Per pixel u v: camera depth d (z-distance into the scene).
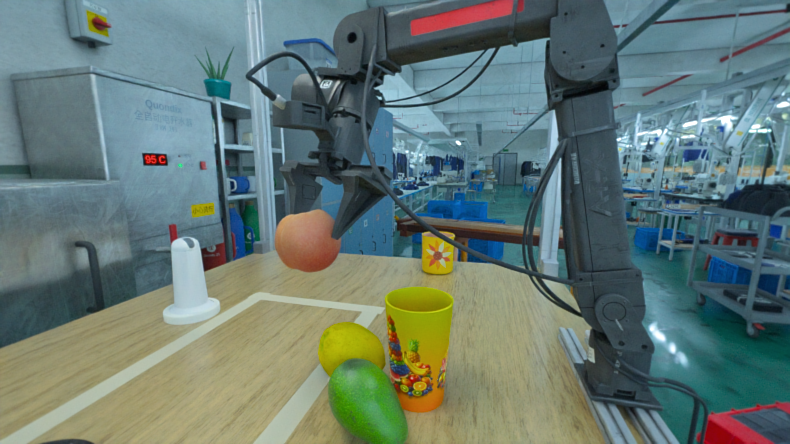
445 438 0.352
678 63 7.709
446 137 24.245
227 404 0.402
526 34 0.370
